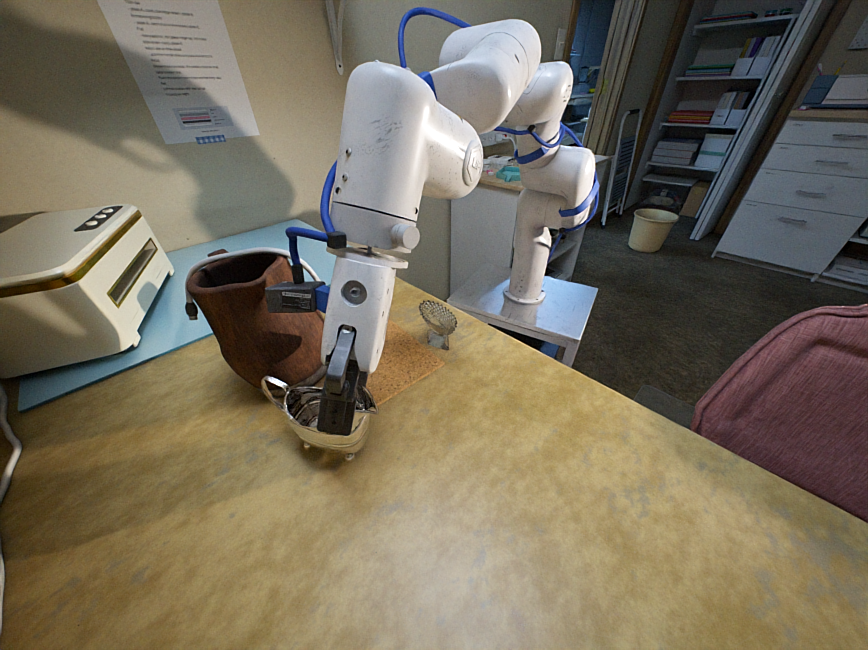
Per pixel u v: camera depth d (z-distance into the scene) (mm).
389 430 392
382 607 260
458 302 945
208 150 797
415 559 285
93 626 254
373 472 350
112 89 652
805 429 480
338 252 262
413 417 407
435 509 318
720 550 287
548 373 463
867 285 1878
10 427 402
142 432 397
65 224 548
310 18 830
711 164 2797
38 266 418
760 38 2329
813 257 1978
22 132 599
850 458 461
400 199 254
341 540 298
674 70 2597
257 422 405
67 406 432
